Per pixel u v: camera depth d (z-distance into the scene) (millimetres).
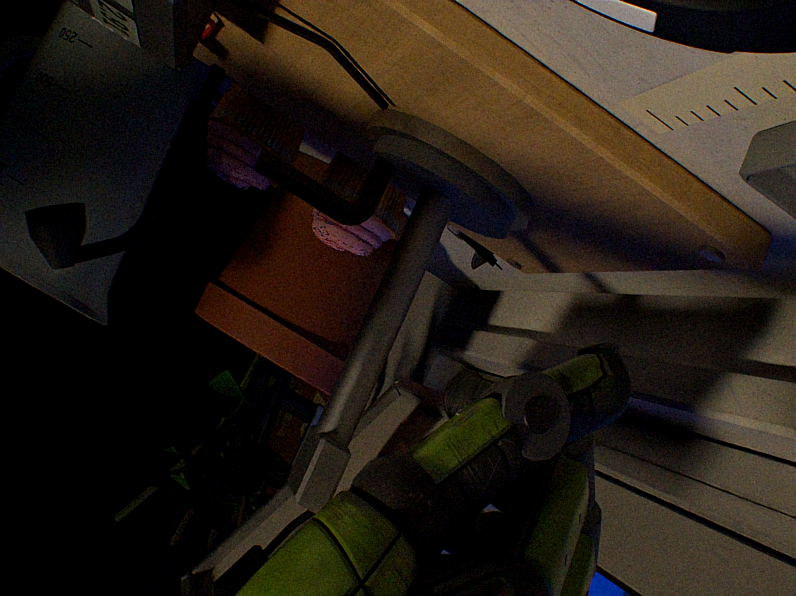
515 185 427
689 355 519
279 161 435
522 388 200
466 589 179
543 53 326
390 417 539
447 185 428
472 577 182
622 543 629
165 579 2169
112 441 6042
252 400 768
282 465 725
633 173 343
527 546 192
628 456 594
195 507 754
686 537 566
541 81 333
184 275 5650
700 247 372
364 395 443
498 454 195
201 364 5015
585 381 208
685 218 351
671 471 542
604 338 629
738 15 203
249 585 176
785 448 423
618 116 340
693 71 279
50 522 5948
